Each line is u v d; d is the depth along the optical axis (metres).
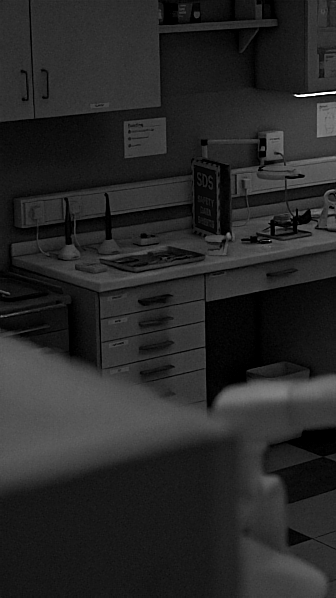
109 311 5.202
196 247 5.702
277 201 6.374
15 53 5.082
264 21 5.960
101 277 5.210
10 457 0.612
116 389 0.711
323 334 6.077
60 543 0.598
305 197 6.470
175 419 0.657
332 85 6.001
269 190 6.258
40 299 5.136
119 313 5.230
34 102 5.163
